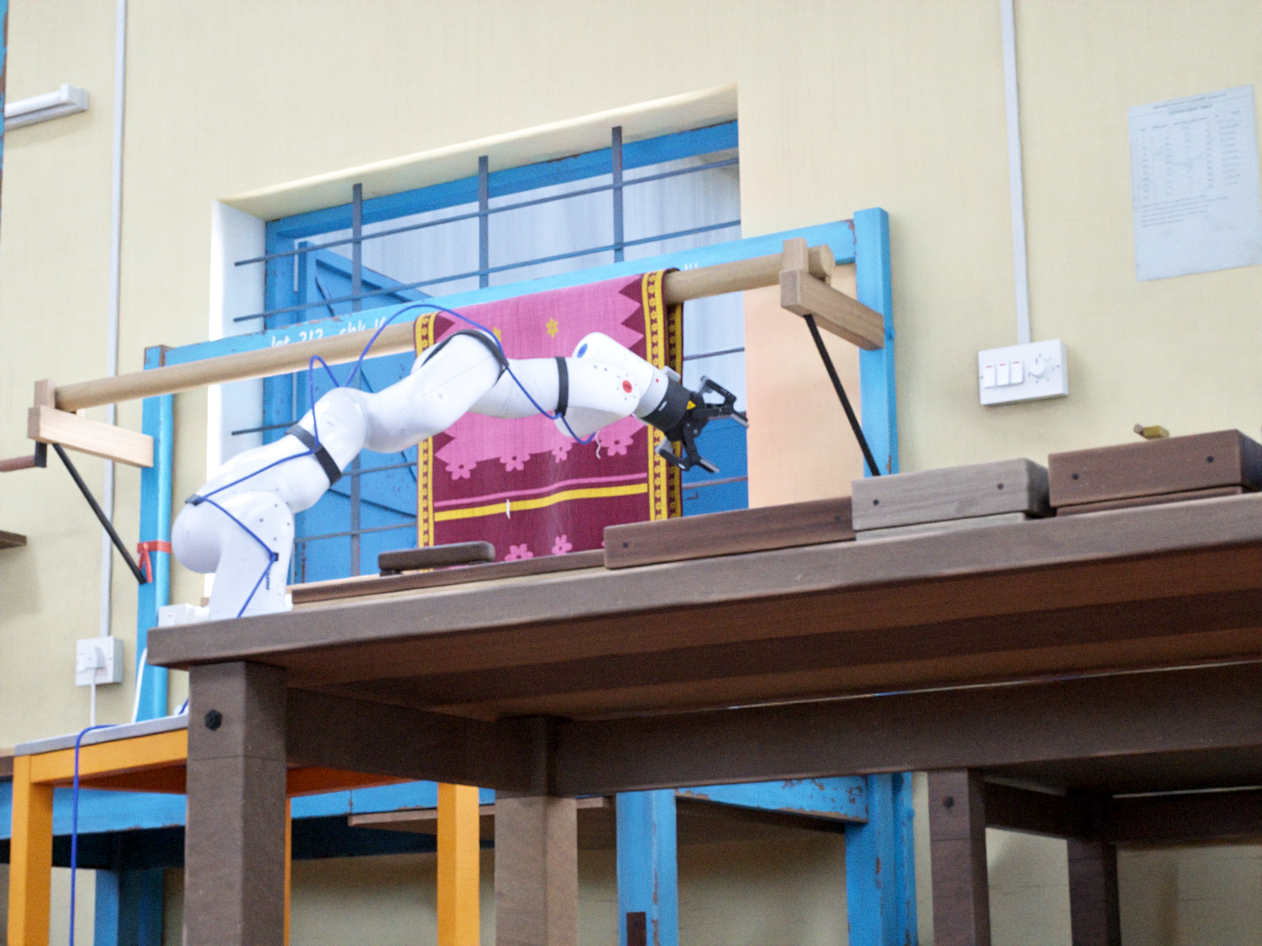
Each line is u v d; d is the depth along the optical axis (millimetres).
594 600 1886
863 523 1812
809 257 4019
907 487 1800
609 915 4368
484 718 2490
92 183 5294
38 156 5388
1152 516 1679
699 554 1905
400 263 6341
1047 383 4094
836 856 4173
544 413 3465
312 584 4767
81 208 5297
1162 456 1708
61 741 3098
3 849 4514
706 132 4750
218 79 5167
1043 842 3998
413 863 4590
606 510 4113
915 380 4253
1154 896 3893
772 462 4363
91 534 5123
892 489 1806
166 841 4720
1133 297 4083
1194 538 1662
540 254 6942
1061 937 3956
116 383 4718
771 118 4486
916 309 4275
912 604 1864
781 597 1823
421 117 4884
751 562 1825
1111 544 1690
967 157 4277
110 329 5181
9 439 5285
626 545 1937
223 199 5120
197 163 5155
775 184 4458
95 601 5086
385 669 2144
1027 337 4152
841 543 1847
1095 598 1853
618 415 3597
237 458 3319
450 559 2228
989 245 4228
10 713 5148
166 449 5021
